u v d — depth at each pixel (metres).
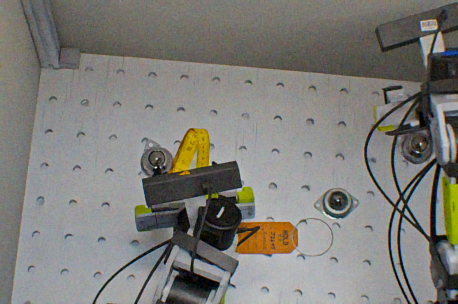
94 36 2.011
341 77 2.076
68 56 2.056
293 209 2.015
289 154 2.040
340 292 1.978
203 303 1.663
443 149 1.546
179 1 1.850
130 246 1.998
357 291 1.979
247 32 1.939
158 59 2.084
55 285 1.980
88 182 2.026
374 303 1.974
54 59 2.037
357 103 2.064
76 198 2.019
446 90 1.579
